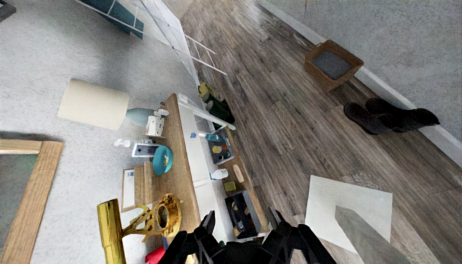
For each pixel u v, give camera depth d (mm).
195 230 113
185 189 411
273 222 129
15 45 387
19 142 299
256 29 1413
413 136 606
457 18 328
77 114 348
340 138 786
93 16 754
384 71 619
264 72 1227
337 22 709
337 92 845
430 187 542
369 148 697
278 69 1146
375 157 675
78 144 414
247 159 1137
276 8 1204
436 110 497
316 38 938
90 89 363
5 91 327
